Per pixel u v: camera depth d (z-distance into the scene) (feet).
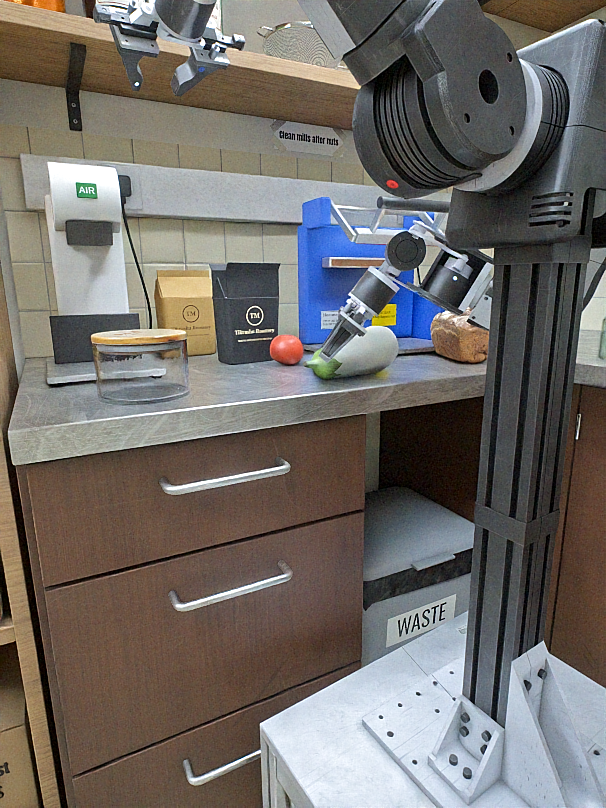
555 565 3.399
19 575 2.338
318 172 4.205
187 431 2.006
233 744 2.498
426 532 3.534
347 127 4.195
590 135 1.280
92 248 2.860
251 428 2.133
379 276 2.370
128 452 1.968
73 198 2.538
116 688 2.148
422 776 1.908
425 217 3.586
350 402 2.340
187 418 1.995
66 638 2.005
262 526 2.319
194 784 2.284
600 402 2.986
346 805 1.837
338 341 2.390
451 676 2.393
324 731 2.144
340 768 1.978
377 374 2.704
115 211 2.651
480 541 1.819
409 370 2.818
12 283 3.398
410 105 1.109
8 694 2.951
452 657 2.560
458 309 2.314
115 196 2.620
